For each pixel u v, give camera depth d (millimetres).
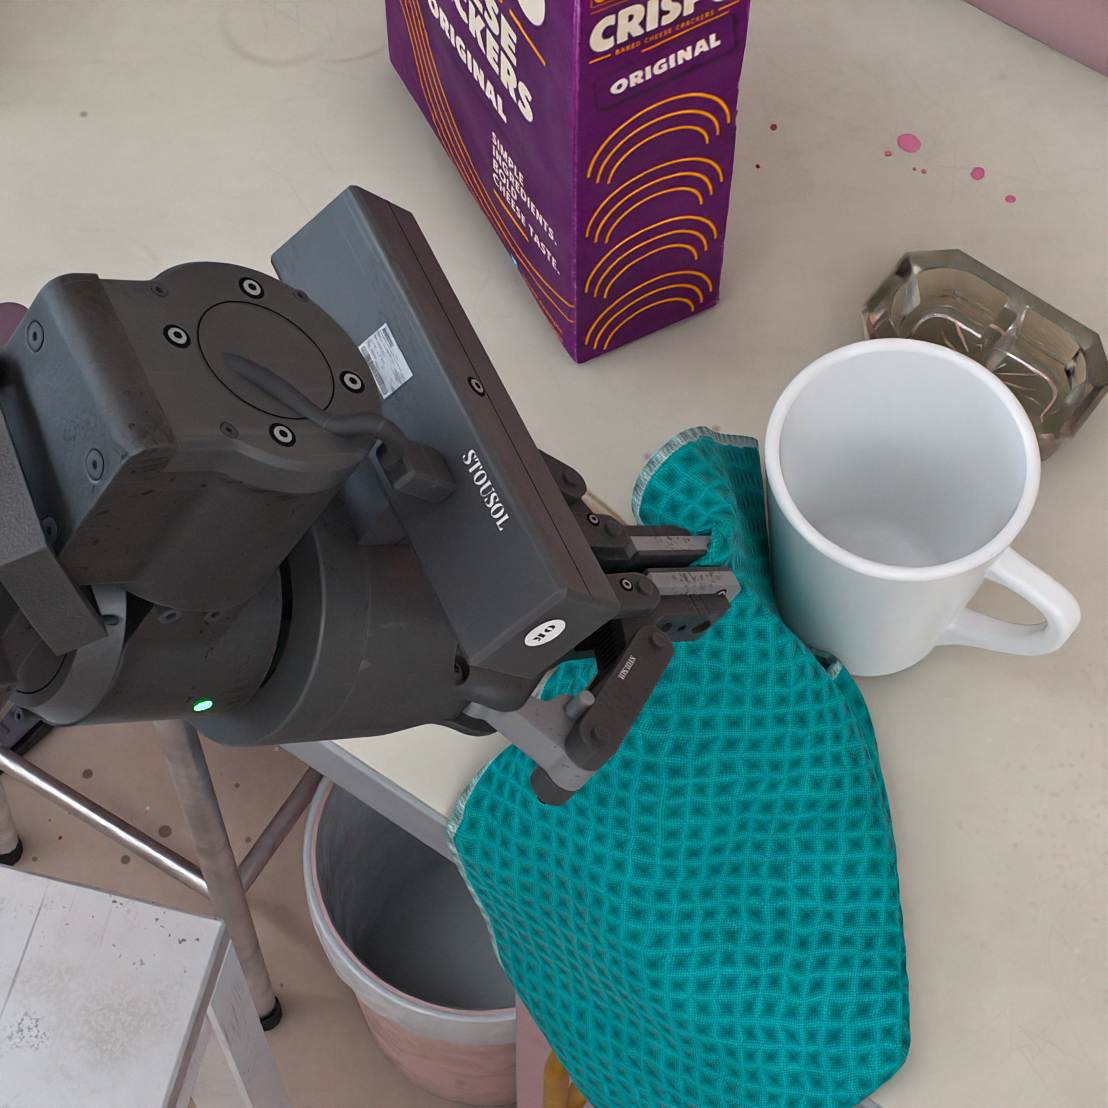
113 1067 743
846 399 782
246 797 1722
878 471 819
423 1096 1626
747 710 733
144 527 500
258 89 941
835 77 947
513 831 784
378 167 924
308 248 581
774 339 891
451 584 541
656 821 747
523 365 885
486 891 812
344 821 1491
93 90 939
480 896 821
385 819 1558
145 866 1698
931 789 811
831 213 917
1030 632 770
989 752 817
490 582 535
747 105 940
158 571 515
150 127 932
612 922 769
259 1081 892
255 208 915
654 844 751
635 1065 806
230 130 931
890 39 956
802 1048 759
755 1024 765
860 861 766
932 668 831
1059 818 806
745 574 733
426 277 577
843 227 914
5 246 906
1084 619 840
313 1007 1653
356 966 1388
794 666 736
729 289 901
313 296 578
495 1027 1382
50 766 1731
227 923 1487
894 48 954
